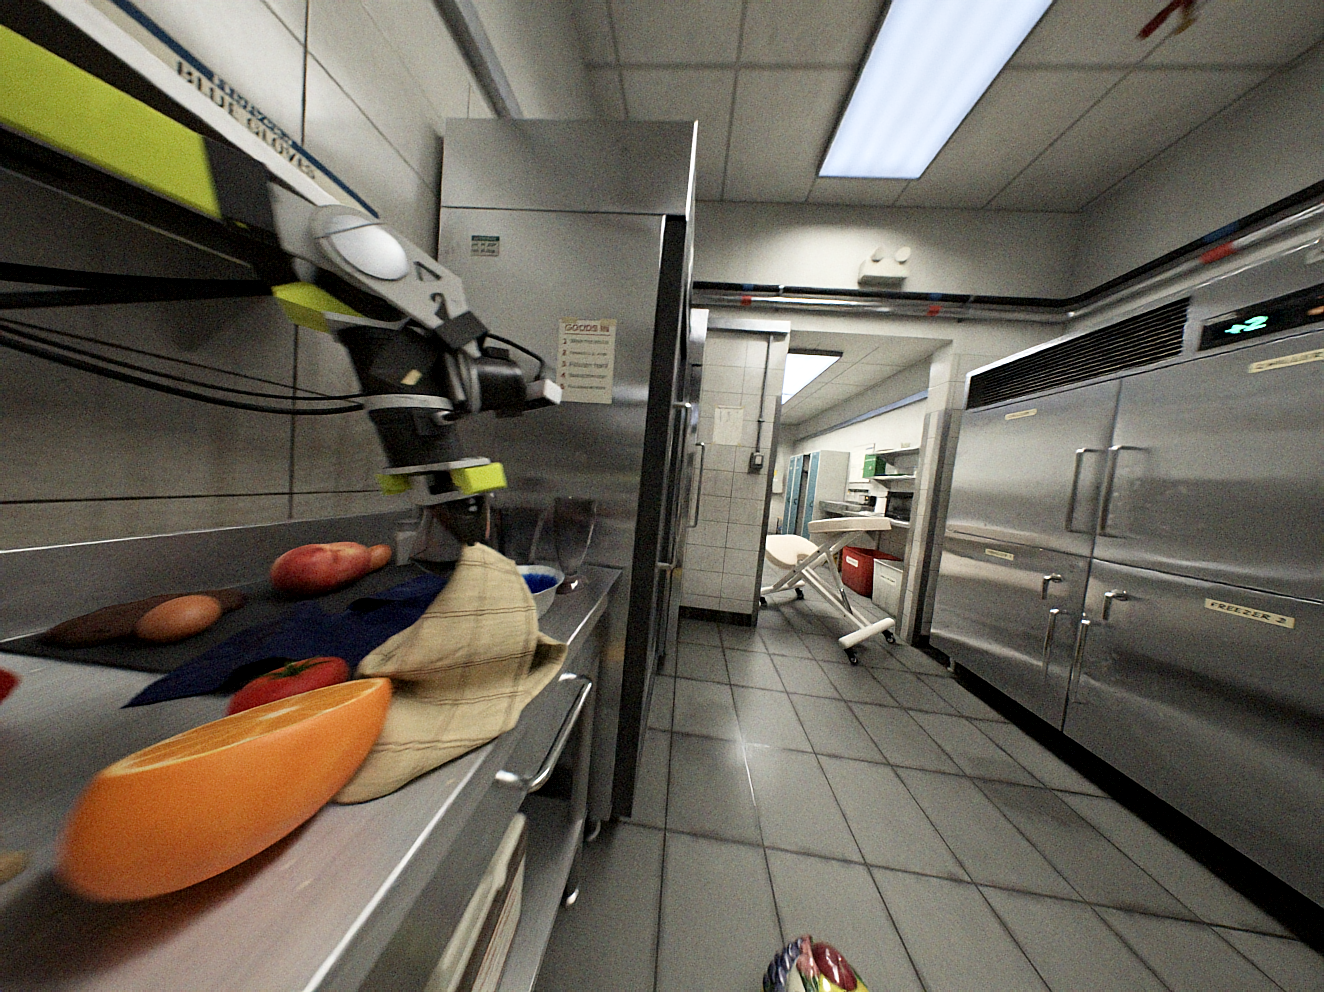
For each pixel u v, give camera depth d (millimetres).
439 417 209
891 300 1789
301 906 131
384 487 257
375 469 592
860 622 1859
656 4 1093
